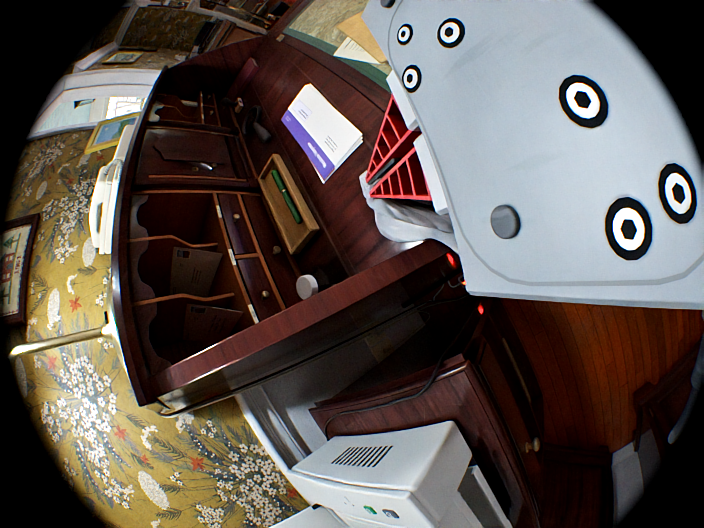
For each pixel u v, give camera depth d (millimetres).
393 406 329
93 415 146
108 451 129
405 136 74
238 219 365
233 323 342
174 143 330
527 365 706
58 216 187
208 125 427
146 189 254
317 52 322
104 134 274
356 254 332
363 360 730
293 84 371
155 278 304
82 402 137
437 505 157
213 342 394
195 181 331
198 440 298
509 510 197
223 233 338
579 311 644
